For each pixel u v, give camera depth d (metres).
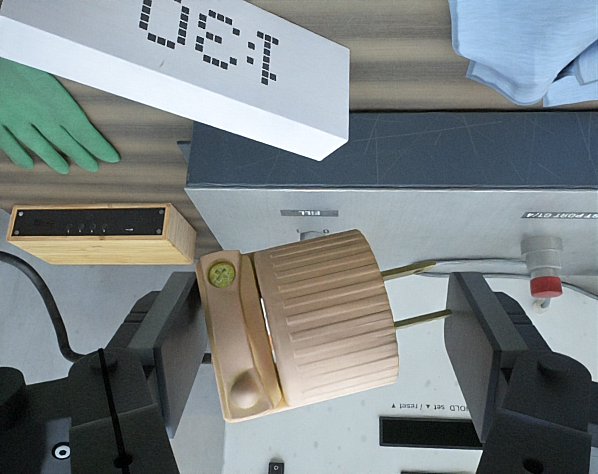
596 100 0.389
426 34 0.330
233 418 0.114
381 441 0.520
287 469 0.519
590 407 0.090
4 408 0.085
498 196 0.384
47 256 0.651
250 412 0.114
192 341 0.125
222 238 0.490
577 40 0.288
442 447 0.515
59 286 0.798
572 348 0.541
